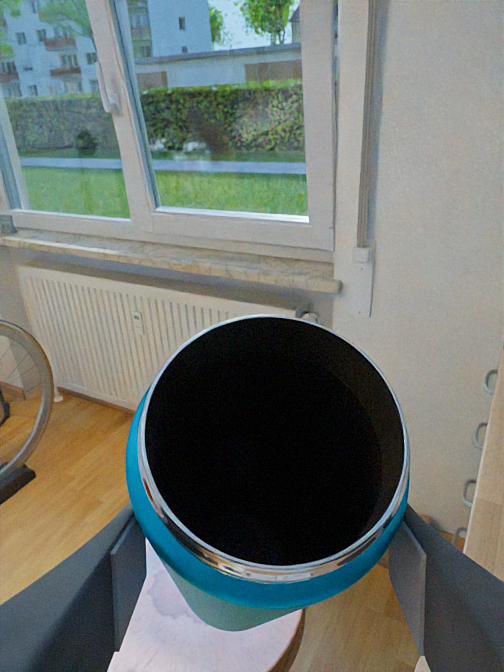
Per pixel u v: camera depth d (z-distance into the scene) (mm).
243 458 236
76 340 2095
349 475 168
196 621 868
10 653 73
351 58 1117
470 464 1405
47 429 2235
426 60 1049
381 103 1126
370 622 1360
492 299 1187
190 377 146
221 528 324
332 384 151
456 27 1000
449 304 1243
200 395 161
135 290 1793
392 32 1058
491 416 764
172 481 193
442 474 1465
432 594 99
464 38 1002
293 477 231
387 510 104
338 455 174
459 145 1085
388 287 1303
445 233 1177
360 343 1414
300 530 260
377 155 1178
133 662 811
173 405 149
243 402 180
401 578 118
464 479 1435
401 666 1254
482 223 1128
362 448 152
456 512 1498
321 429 177
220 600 110
